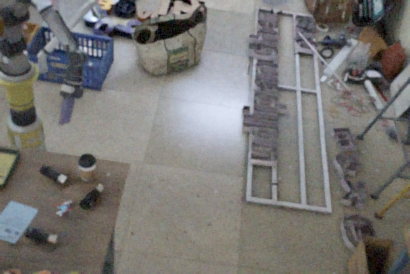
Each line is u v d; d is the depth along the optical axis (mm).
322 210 3042
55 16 1851
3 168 1965
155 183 3033
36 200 1893
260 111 3575
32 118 2404
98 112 3381
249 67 3952
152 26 3792
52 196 1915
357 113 3760
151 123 3380
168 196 2980
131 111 3432
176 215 2894
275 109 3588
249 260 2758
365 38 4378
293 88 3818
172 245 2754
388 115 3795
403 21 4232
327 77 4017
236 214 2960
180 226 2847
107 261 2409
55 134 3191
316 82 3911
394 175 3058
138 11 4178
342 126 3634
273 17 4458
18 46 2136
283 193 3121
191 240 2793
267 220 2961
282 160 3315
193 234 2822
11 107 2330
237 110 3593
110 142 3210
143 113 3436
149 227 2813
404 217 3126
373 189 3252
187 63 3821
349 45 4332
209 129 3419
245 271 2707
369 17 4448
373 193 3228
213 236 2832
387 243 2698
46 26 3951
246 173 3192
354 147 3465
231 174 3168
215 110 3560
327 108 3750
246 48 4135
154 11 4155
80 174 2006
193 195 3011
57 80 3500
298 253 2834
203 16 3813
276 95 3672
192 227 2853
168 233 2803
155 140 3278
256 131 3420
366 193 3219
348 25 4613
